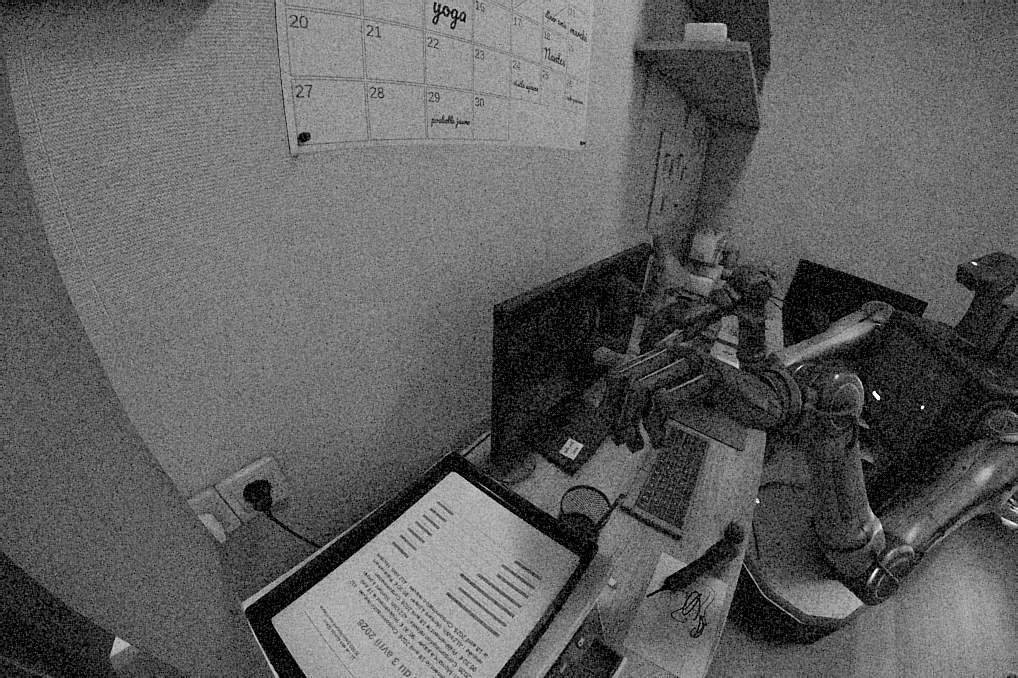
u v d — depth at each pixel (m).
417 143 0.378
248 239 0.283
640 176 0.968
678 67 0.748
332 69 0.270
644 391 0.261
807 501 0.991
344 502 0.508
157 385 0.254
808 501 0.990
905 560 0.252
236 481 0.340
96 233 0.180
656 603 0.423
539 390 0.547
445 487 0.451
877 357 0.637
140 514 0.131
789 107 1.266
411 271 0.454
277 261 0.313
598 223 0.845
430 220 0.445
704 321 0.646
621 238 1.011
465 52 0.368
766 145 1.430
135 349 0.230
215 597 0.167
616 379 0.284
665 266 0.718
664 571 0.466
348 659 0.257
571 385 0.643
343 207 0.346
